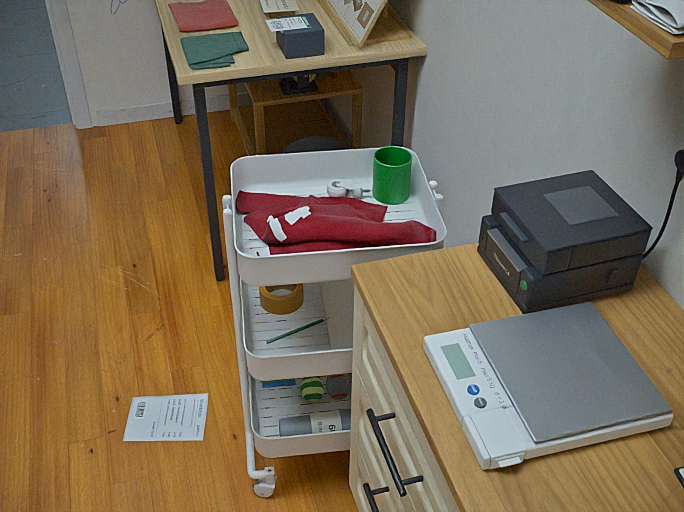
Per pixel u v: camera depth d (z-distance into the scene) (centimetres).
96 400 220.1
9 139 326.5
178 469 202.8
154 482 199.7
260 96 273.5
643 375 116.5
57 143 324.4
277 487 198.9
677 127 127.5
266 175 176.4
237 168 172.8
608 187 136.5
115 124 336.7
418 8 226.2
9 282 257.9
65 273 261.6
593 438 110.0
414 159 174.9
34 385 224.1
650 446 111.5
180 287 256.8
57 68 376.6
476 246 146.0
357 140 291.4
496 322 124.8
